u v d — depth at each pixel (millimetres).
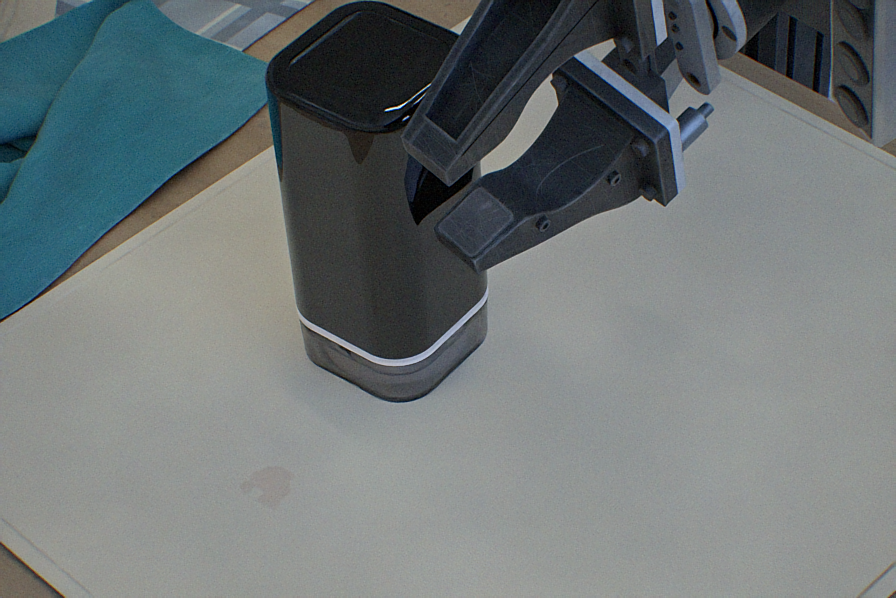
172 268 790
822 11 666
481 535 694
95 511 710
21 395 749
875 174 806
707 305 762
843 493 699
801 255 777
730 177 809
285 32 889
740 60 860
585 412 729
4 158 833
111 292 783
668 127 683
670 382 737
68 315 776
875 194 798
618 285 772
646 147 687
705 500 700
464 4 896
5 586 692
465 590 679
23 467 726
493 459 717
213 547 697
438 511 702
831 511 694
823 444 714
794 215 792
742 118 832
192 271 789
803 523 691
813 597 670
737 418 724
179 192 822
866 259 774
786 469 707
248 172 826
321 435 729
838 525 689
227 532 701
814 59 1205
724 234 787
